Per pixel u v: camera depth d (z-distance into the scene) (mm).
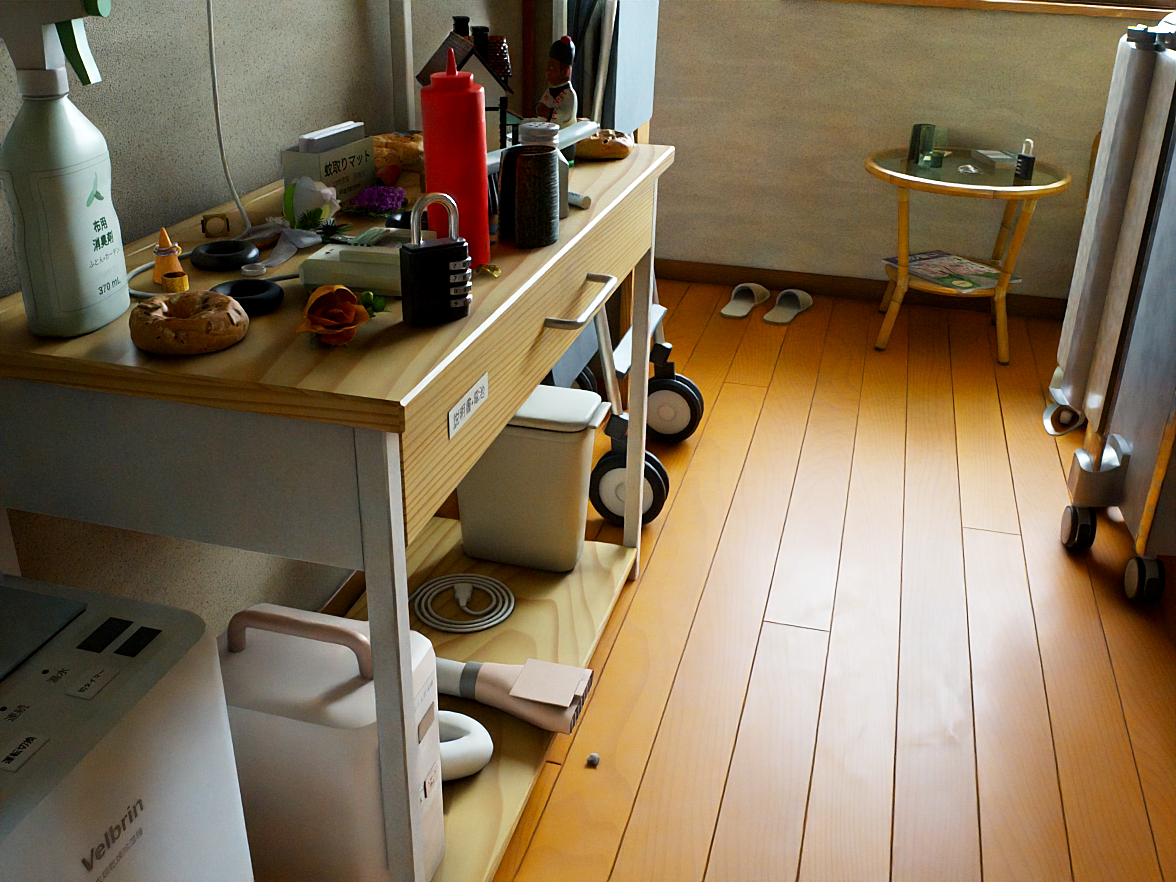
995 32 2831
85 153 818
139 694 719
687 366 2707
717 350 2809
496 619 1619
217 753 812
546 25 2188
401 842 937
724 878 1276
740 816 1365
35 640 749
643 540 1961
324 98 1459
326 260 935
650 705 1555
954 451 2310
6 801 621
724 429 2384
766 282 3253
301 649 1067
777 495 2121
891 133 3000
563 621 1621
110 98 1055
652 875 1278
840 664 1647
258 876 1082
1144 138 1629
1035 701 1575
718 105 3090
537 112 1386
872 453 2293
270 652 1062
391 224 1113
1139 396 1857
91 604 800
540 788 1403
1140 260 1614
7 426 869
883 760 1460
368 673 1025
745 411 2472
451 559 1768
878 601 1800
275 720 989
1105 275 1747
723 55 3032
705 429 2382
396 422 752
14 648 741
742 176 3153
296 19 1364
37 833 627
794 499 2108
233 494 835
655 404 2289
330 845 1035
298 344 840
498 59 1303
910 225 3085
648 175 1420
